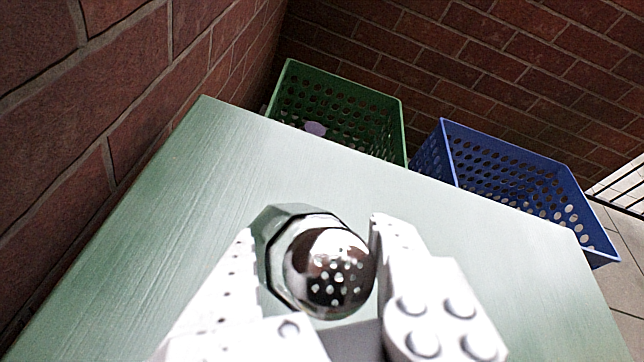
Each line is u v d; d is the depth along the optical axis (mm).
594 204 1659
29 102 171
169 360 57
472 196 387
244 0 513
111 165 280
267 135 337
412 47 1043
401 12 973
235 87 678
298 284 99
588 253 884
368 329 70
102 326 188
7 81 154
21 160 179
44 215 215
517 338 280
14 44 151
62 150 210
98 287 200
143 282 210
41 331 178
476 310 66
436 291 72
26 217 198
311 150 344
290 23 1044
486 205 385
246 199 278
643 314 1241
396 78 1127
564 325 307
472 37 995
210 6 379
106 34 213
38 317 181
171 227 240
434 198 362
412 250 107
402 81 1132
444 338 59
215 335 62
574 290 342
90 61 207
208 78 470
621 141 1176
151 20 262
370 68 1114
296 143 344
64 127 205
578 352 292
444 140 995
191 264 228
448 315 65
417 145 1322
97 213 285
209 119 324
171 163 276
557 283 341
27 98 169
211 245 242
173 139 293
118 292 202
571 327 308
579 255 384
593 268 950
